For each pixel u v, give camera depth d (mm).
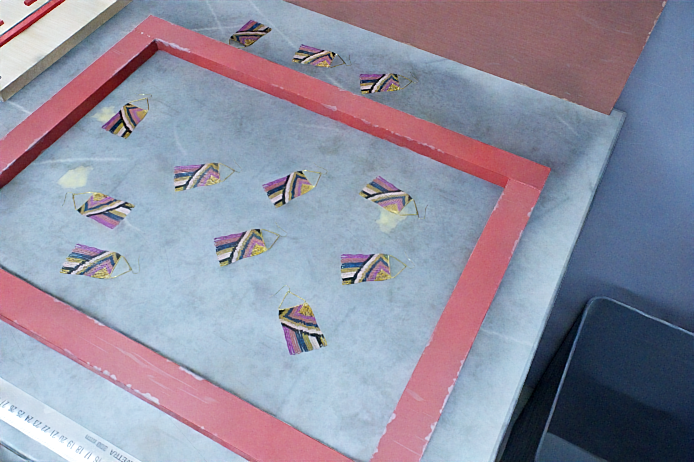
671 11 757
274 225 727
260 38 925
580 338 1178
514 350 645
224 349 635
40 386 606
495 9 819
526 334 656
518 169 764
